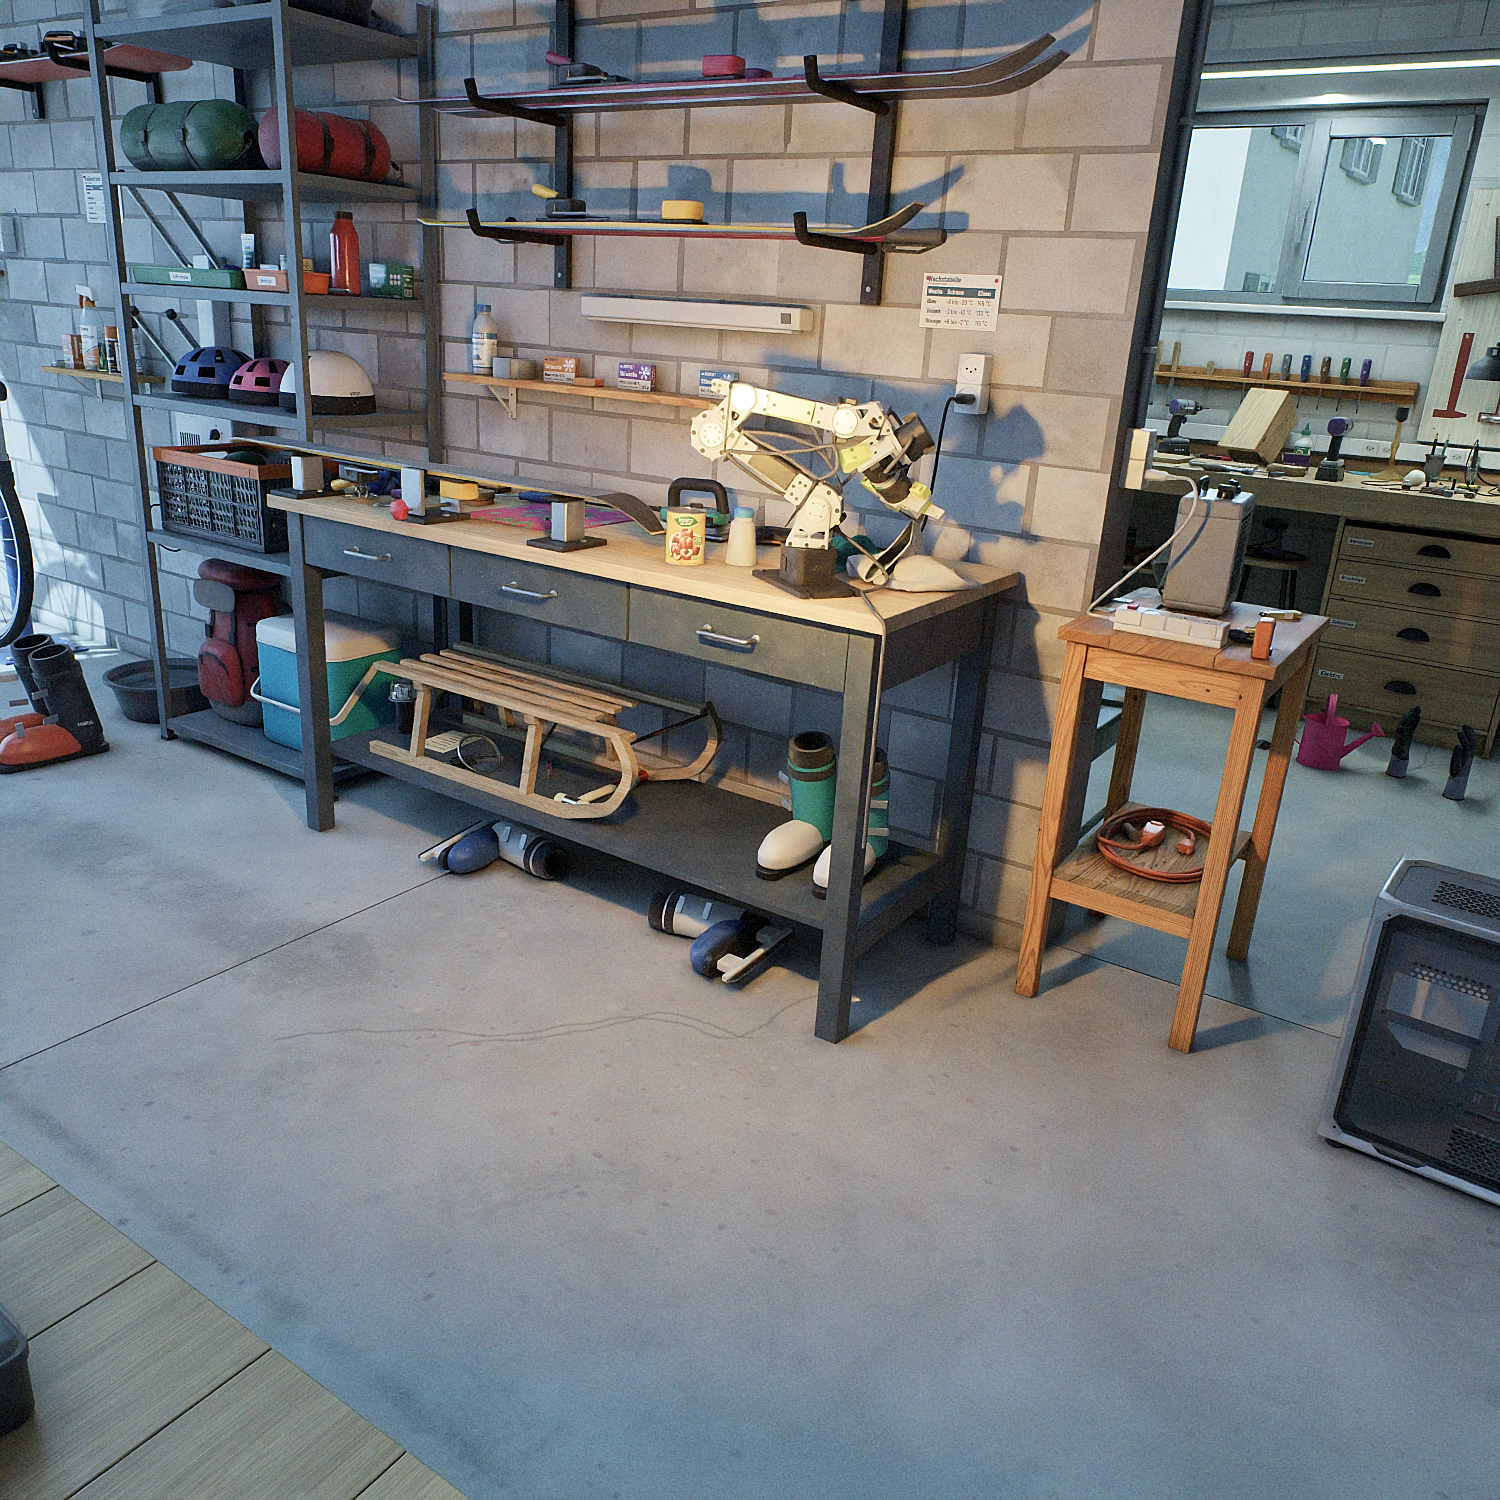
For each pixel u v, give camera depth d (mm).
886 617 2054
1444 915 1957
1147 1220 1951
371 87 3210
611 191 2874
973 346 2480
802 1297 1755
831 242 2373
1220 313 4974
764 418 2795
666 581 2284
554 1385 1588
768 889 2499
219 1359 657
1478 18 4282
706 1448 1513
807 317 2640
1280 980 2715
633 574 2324
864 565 2306
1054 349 2392
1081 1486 1493
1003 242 2397
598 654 3258
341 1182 1925
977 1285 1797
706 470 2919
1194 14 2181
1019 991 2590
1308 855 3395
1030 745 2627
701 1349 1657
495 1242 1822
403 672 2996
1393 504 4198
